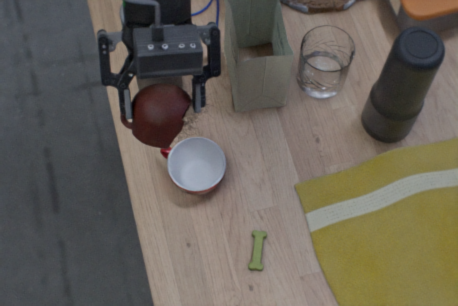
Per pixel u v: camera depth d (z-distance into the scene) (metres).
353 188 1.123
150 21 0.778
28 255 1.964
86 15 2.288
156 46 0.728
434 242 1.090
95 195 2.038
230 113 1.180
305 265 1.076
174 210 1.110
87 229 1.997
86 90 2.177
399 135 1.139
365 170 1.135
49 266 1.952
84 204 2.027
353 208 1.110
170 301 1.052
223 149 1.153
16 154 2.087
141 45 0.728
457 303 1.052
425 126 1.174
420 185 1.127
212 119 1.175
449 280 1.066
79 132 2.119
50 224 2.001
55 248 1.973
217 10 1.258
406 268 1.072
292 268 1.074
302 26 1.251
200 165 1.135
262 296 1.056
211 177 1.125
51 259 1.960
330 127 1.171
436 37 0.983
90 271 1.948
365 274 1.068
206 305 1.050
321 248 1.082
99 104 2.158
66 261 1.959
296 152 1.152
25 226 1.998
